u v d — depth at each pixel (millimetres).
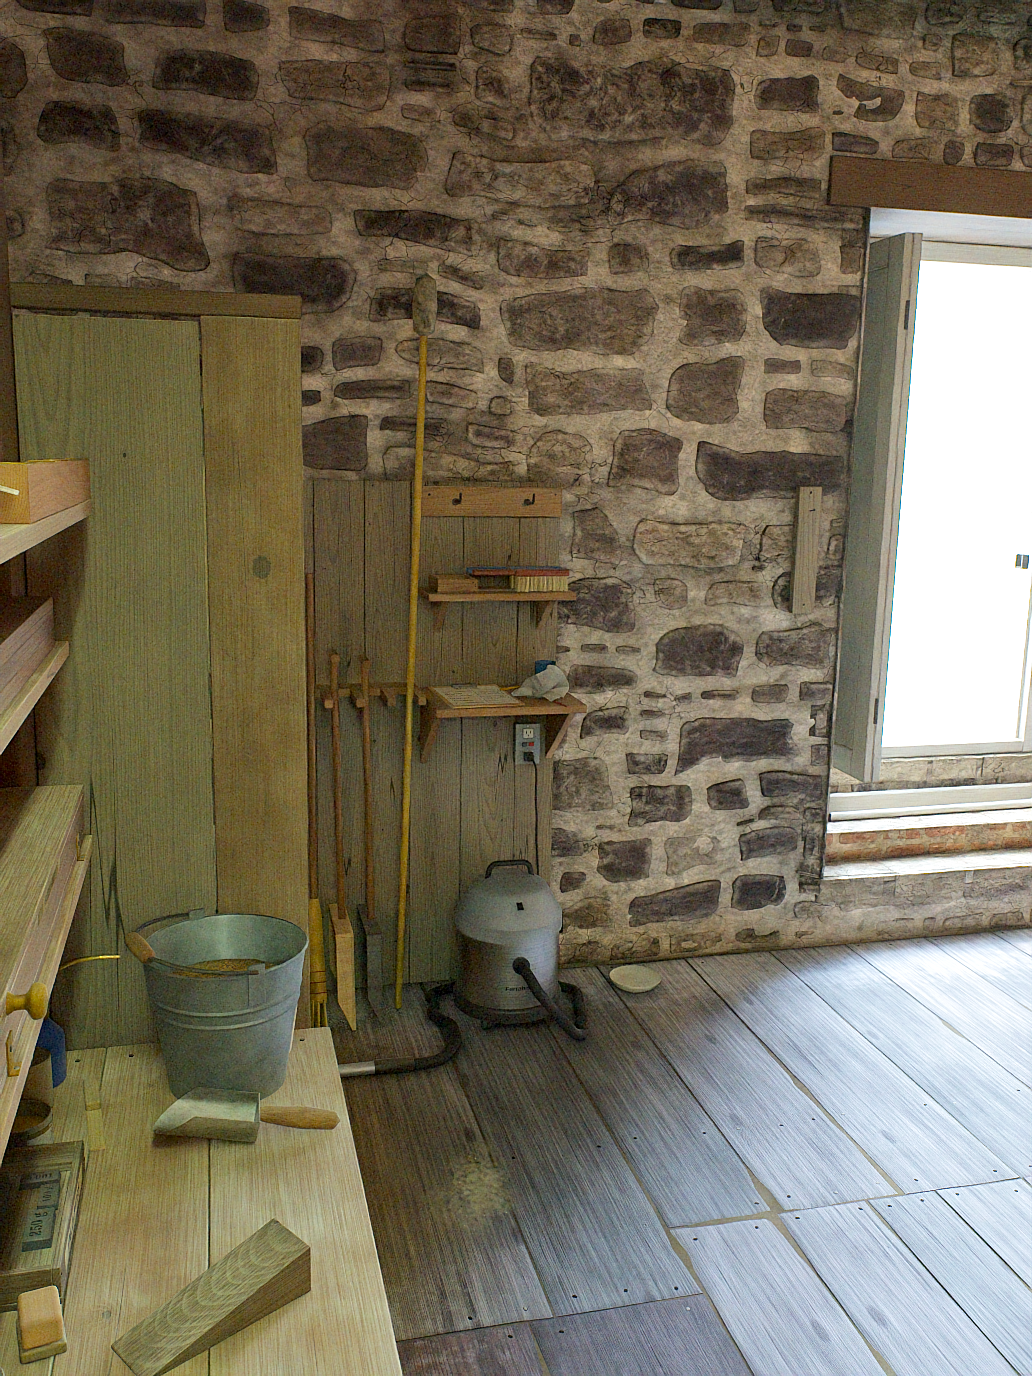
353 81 3413
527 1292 2500
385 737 3768
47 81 3237
